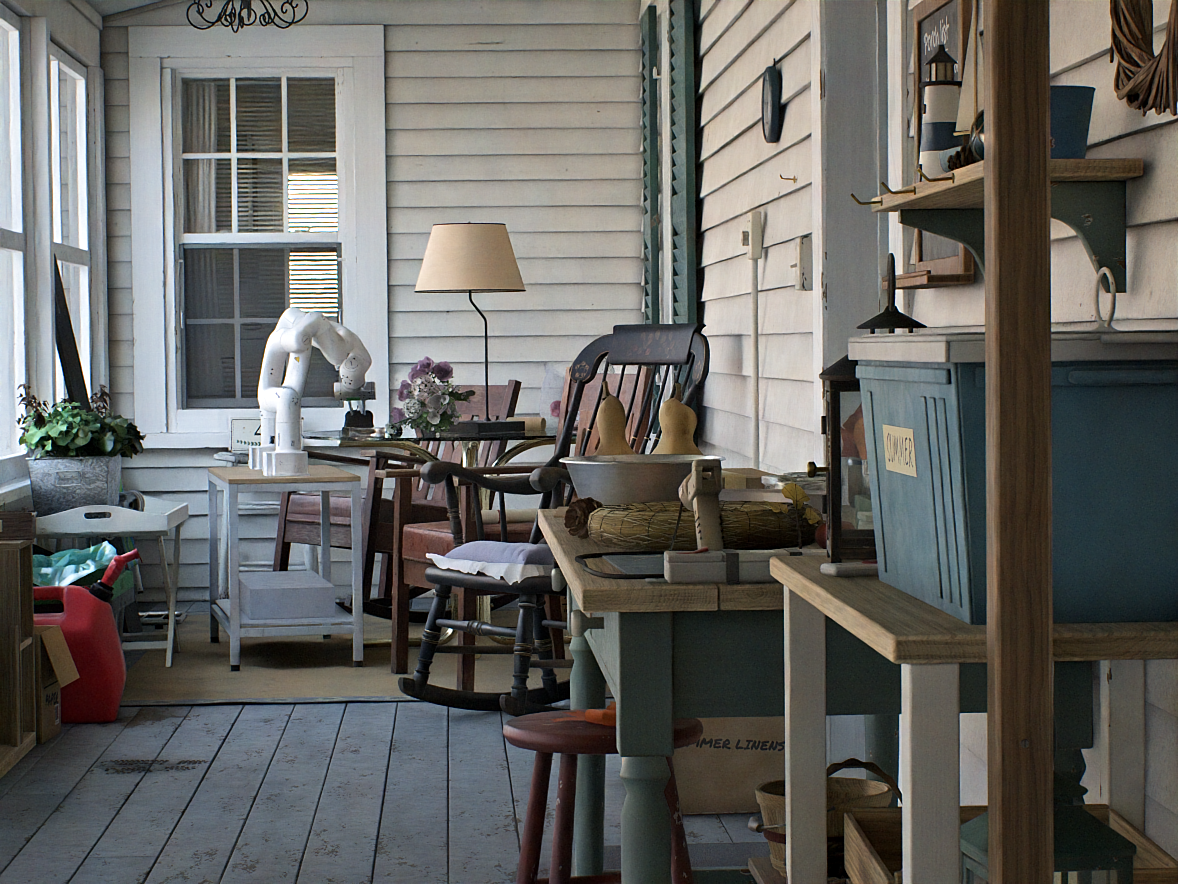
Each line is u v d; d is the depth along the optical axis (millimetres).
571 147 11174
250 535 11162
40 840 5766
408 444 9269
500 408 10375
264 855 5567
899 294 4711
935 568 2340
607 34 11170
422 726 7433
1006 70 2094
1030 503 2107
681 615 3132
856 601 2439
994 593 2113
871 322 2848
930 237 4402
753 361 6903
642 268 11211
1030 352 2103
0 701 6914
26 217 9262
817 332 5764
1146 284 3121
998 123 2095
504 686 8237
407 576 8526
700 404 8620
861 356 2584
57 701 7349
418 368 9016
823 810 2931
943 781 2156
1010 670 2111
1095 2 3365
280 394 8858
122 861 5520
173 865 5471
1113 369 2204
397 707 7860
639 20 11114
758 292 7102
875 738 4468
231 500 8671
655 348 7710
